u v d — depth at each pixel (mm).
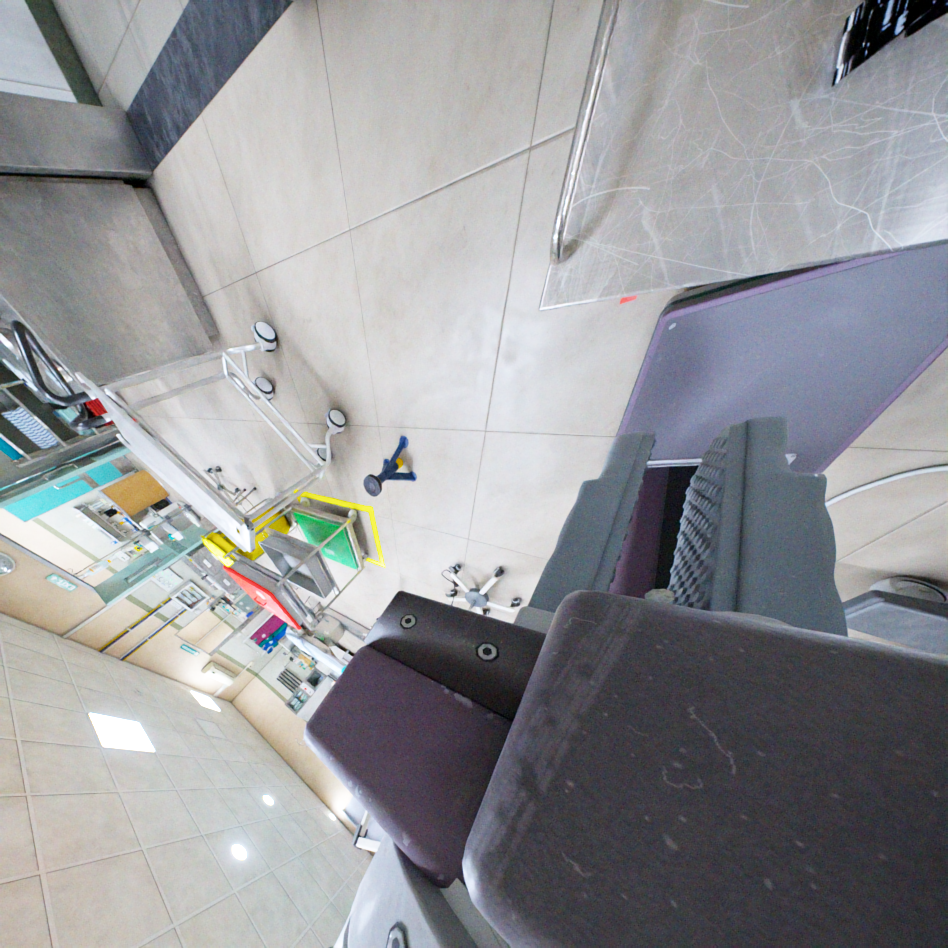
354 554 2130
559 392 849
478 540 1497
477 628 55
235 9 674
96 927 1308
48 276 996
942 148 132
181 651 5140
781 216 163
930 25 119
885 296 398
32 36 863
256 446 2116
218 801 2852
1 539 2928
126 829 1859
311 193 844
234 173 920
